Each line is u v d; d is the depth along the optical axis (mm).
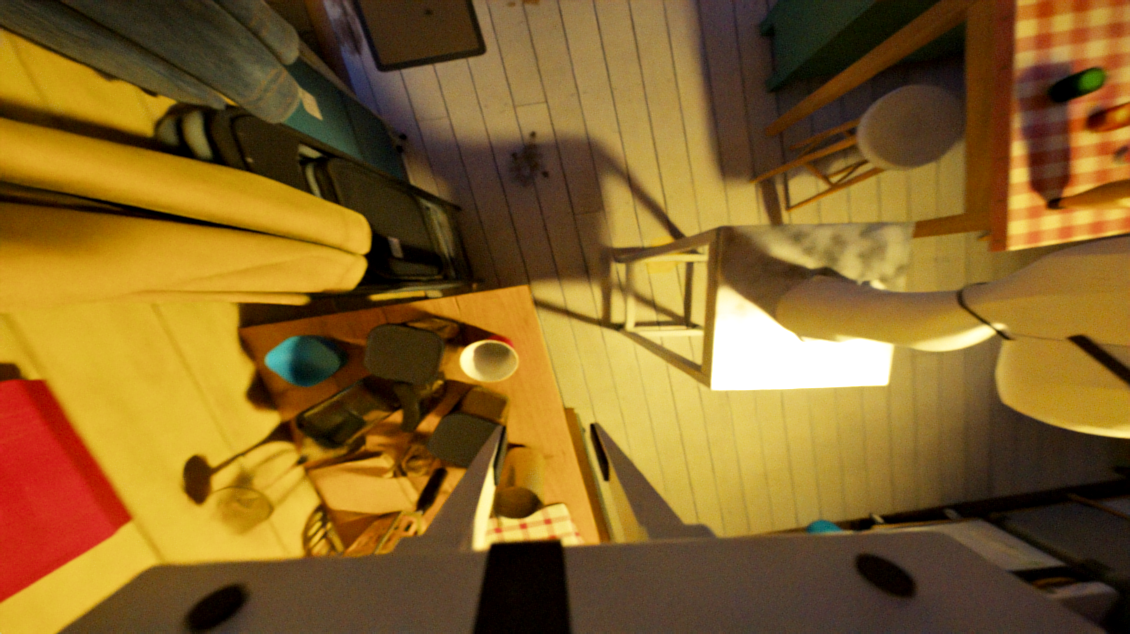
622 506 90
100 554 313
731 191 1325
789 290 617
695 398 1510
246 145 495
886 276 618
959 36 1064
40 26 280
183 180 267
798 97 1261
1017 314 319
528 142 1263
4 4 260
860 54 1081
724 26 1204
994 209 657
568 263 1364
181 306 441
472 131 1250
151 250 234
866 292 499
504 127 1251
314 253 373
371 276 731
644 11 1186
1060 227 645
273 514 488
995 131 628
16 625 261
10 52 345
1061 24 571
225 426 455
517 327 521
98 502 292
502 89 1224
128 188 239
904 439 1590
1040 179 625
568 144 1270
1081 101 598
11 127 198
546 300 1394
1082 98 597
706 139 1282
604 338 1437
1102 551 1355
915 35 765
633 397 1500
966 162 740
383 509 568
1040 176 624
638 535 71
